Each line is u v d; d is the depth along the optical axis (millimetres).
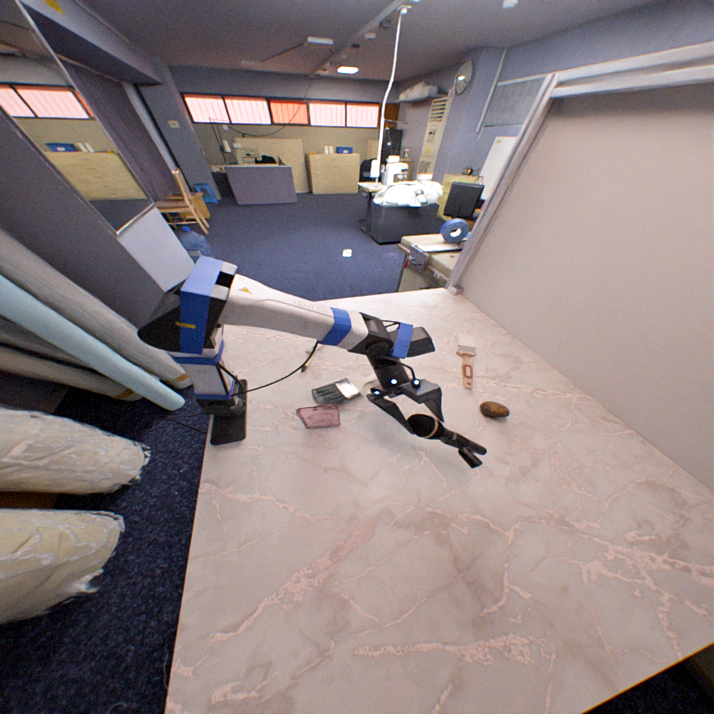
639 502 427
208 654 295
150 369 1257
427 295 968
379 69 4057
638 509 419
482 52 2942
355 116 5317
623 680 286
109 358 1011
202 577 345
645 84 374
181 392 1424
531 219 632
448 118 3693
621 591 342
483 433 521
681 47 1844
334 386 590
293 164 5607
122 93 3507
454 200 2985
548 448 499
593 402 588
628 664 295
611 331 527
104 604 785
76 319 957
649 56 364
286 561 360
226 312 243
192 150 4632
